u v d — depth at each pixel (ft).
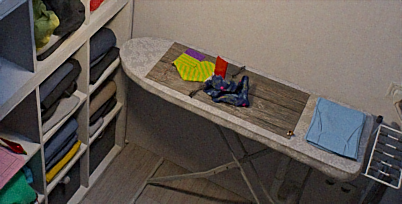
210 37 7.920
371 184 7.462
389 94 6.782
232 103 6.984
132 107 9.772
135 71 7.521
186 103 7.100
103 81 8.990
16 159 6.911
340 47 6.840
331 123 6.688
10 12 5.968
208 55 7.833
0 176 6.695
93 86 8.046
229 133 8.749
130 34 8.464
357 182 7.826
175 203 9.251
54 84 7.033
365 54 6.701
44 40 6.098
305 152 6.425
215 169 8.328
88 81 7.759
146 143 10.102
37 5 6.026
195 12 7.830
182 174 8.909
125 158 10.008
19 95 6.162
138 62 7.677
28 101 6.732
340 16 6.619
